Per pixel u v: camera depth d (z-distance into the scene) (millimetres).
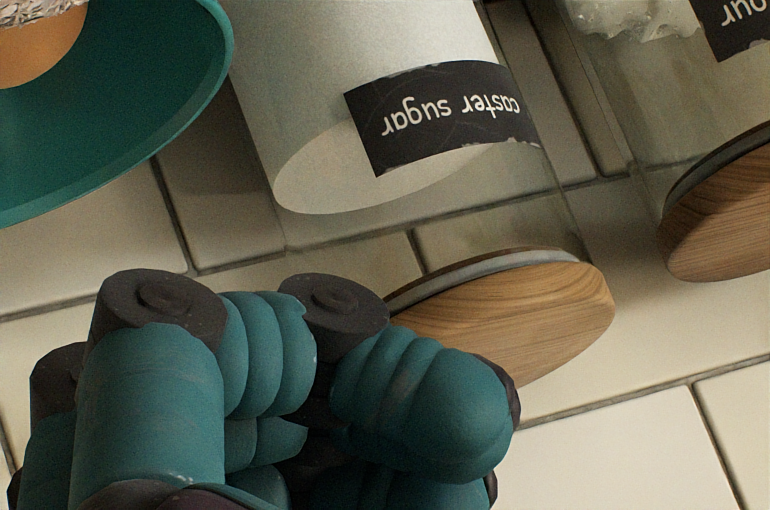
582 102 790
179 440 209
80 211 718
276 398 238
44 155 671
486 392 238
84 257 712
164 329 226
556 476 724
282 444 256
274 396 237
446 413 237
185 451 208
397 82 649
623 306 758
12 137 671
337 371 239
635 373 748
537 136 669
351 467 268
